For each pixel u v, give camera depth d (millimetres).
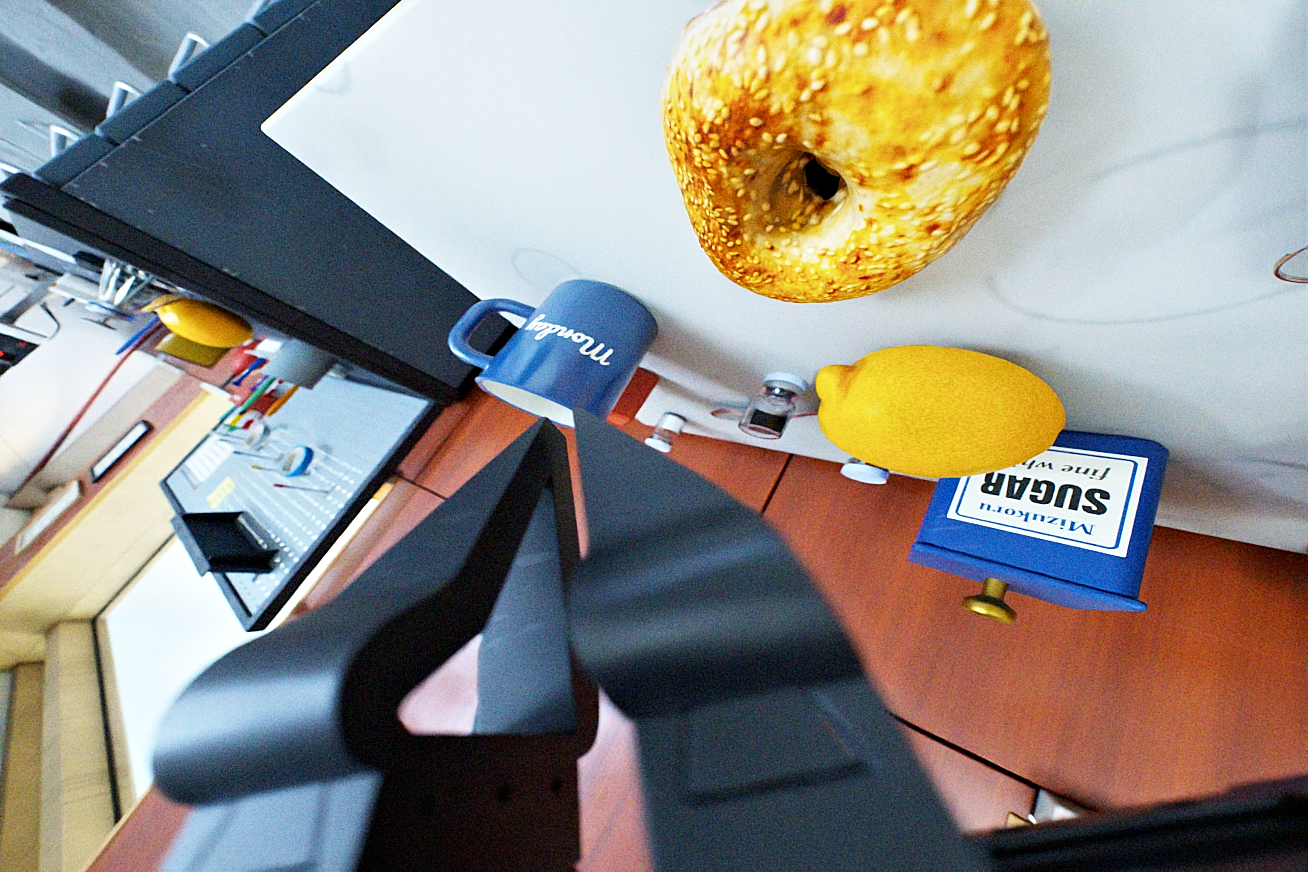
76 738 1133
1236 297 114
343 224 547
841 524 394
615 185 152
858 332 188
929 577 344
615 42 105
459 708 464
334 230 541
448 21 114
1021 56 67
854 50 68
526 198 176
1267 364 131
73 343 2784
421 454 760
